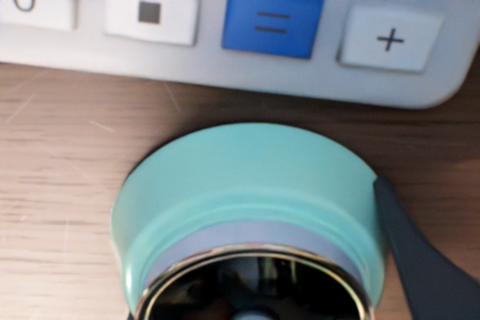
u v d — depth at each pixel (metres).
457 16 0.129
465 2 0.127
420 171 0.167
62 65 0.137
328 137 0.161
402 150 0.164
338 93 0.140
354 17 0.127
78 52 0.134
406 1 0.127
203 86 0.153
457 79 0.138
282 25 0.128
